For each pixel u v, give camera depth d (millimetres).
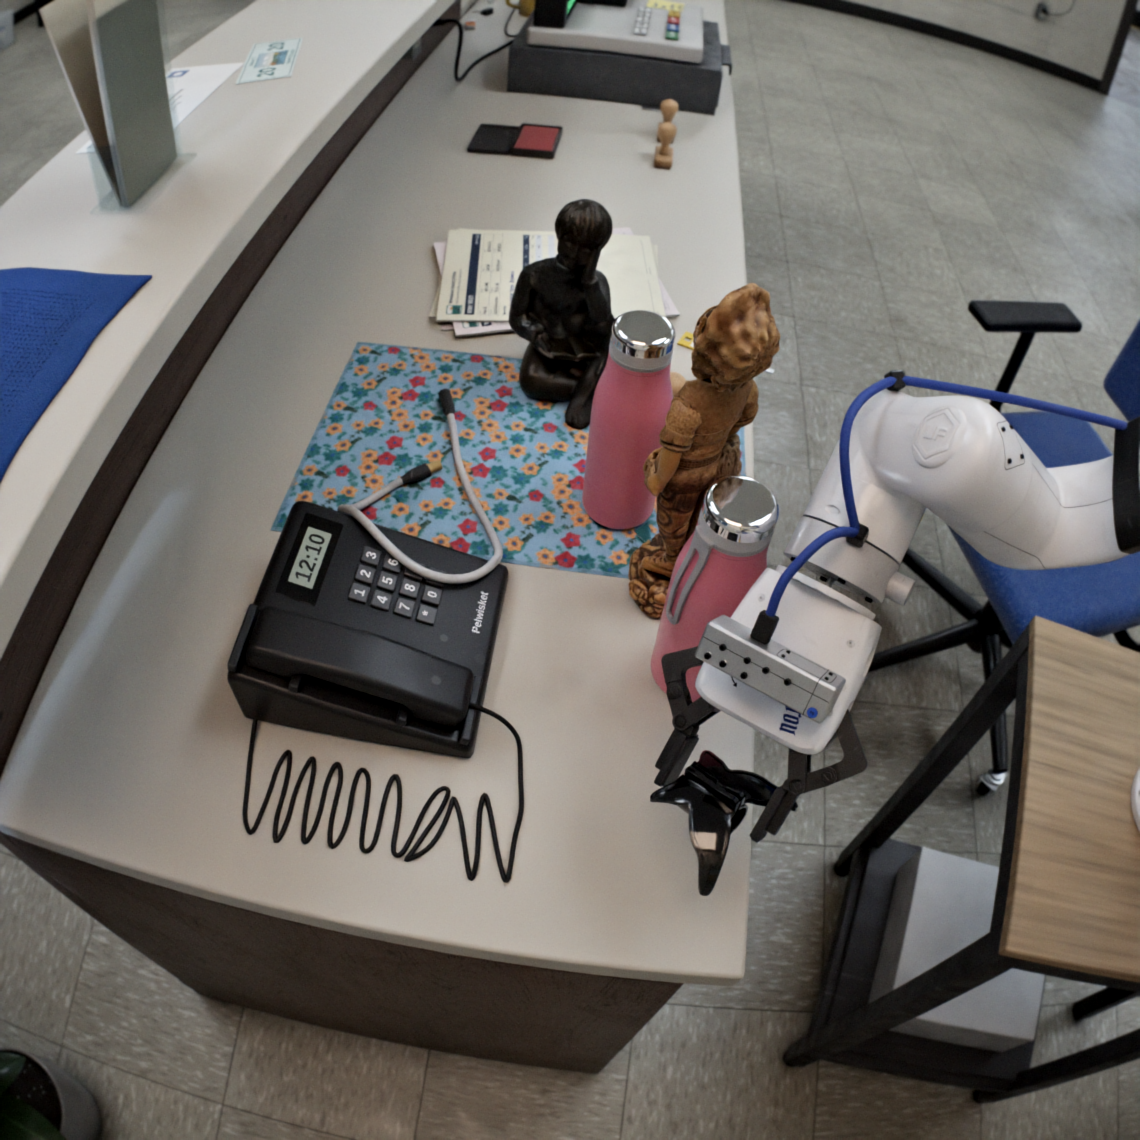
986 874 1189
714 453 692
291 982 902
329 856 653
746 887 663
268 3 1083
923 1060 1096
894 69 4130
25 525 448
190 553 823
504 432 952
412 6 1053
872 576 557
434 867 656
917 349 2399
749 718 578
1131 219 3338
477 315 1062
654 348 715
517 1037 968
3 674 657
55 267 613
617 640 800
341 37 959
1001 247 2893
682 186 1342
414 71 1617
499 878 655
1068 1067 939
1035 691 829
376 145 1381
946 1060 1094
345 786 692
